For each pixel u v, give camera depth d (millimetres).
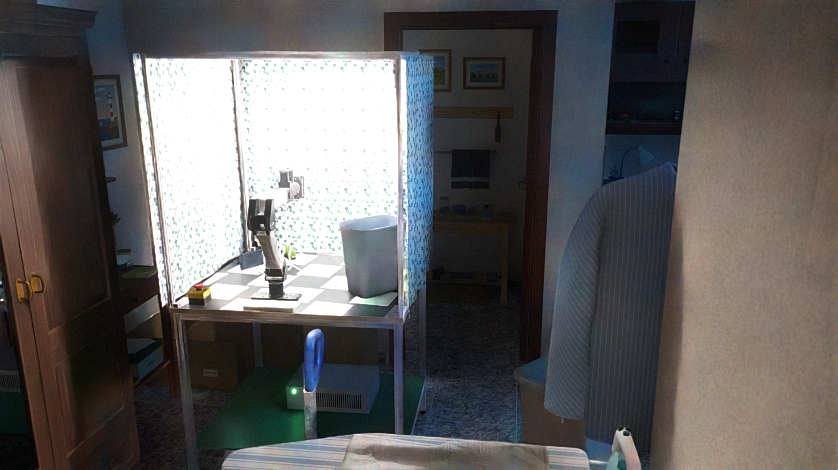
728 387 1123
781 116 942
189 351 3708
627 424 1726
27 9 2167
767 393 959
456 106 5092
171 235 2651
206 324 3984
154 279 3407
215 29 3677
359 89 3137
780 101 948
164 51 3748
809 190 846
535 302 3818
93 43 3471
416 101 2571
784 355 905
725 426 1133
